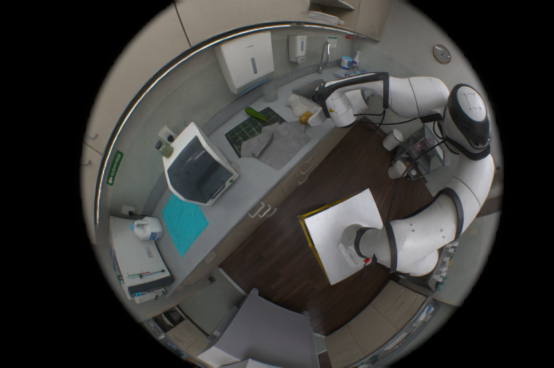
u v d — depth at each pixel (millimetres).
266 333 411
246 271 1146
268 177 579
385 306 576
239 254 1219
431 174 1213
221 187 509
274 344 294
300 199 1437
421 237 111
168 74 198
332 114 352
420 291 395
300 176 1064
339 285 1063
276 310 800
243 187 564
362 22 242
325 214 512
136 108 149
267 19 146
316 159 1098
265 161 601
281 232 1317
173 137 441
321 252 458
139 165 306
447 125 82
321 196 1444
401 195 1408
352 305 913
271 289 1069
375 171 1538
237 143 642
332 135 915
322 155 1211
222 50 260
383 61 761
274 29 348
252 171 589
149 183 420
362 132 1762
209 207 531
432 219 109
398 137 1310
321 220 504
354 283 1052
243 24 130
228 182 530
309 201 1427
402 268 122
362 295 961
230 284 1061
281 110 723
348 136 1726
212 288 1002
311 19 217
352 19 238
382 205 1379
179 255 425
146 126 257
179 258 418
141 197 377
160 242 432
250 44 313
